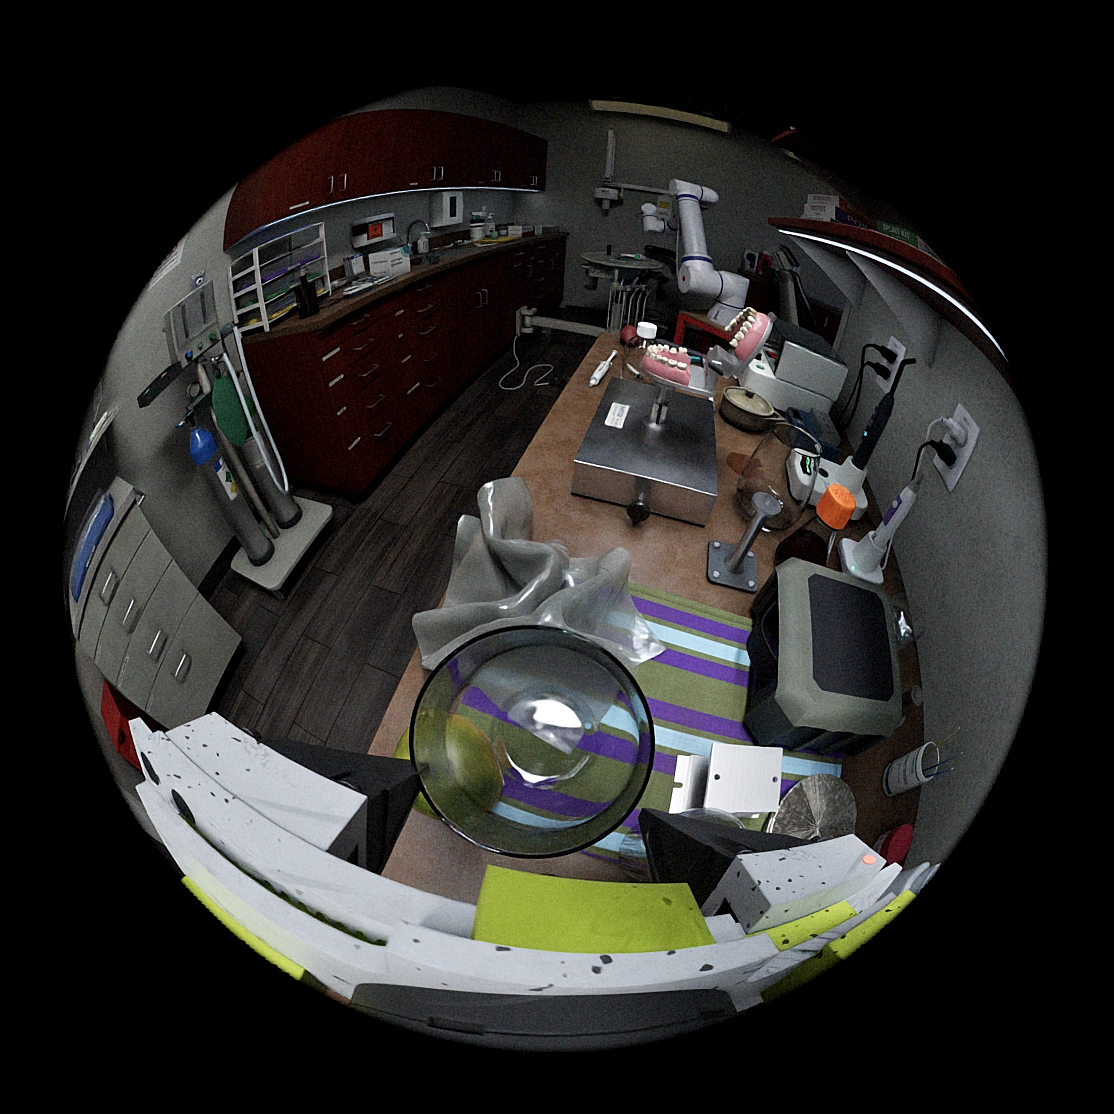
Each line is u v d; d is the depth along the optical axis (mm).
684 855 80
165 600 730
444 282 1603
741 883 53
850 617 272
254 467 1160
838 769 260
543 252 2627
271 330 1008
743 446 560
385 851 73
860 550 390
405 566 1482
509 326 2561
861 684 232
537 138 1879
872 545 370
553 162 2283
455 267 1628
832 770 260
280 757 58
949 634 276
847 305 582
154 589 680
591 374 676
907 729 274
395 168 1007
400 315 1409
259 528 1245
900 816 209
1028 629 105
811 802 232
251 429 986
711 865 68
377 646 1265
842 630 264
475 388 2372
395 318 1386
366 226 1415
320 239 997
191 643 854
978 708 175
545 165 2308
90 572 361
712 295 1493
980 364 171
